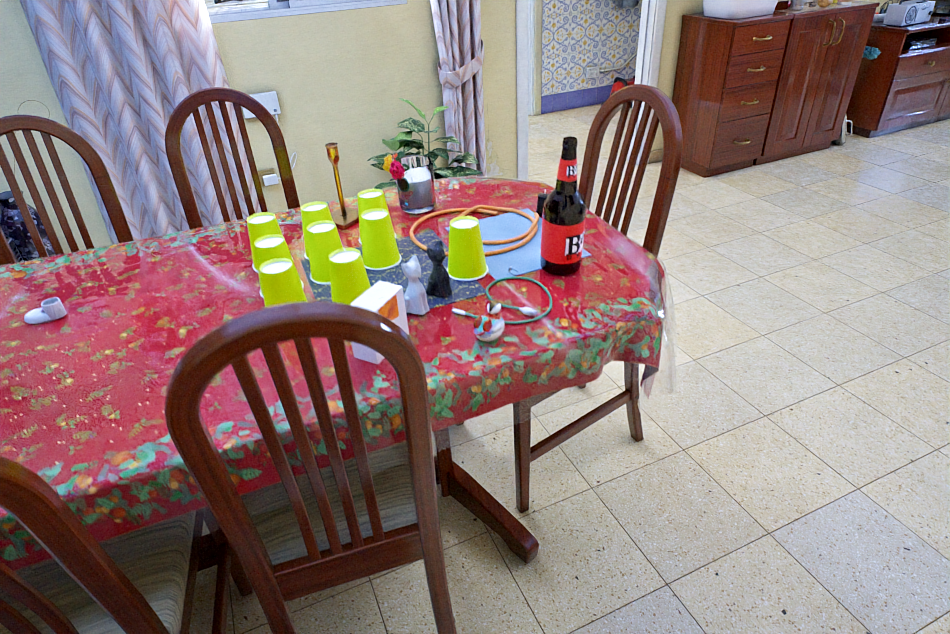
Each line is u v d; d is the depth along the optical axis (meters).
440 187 1.679
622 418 1.946
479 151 3.272
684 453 1.807
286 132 2.908
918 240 2.857
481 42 2.982
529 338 1.053
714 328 2.340
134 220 2.772
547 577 1.489
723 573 1.474
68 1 2.308
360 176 3.169
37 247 1.588
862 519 1.583
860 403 1.949
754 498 1.657
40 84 2.428
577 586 1.465
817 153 3.923
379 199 1.349
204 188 2.792
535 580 1.484
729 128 3.489
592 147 1.599
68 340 1.123
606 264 1.264
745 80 3.362
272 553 1.043
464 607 1.434
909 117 4.119
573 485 1.727
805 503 1.634
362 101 2.983
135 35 2.399
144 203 2.781
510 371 1.003
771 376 2.083
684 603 1.415
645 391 1.356
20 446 0.889
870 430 1.848
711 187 3.532
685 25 3.477
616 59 5.088
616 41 5.005
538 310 1.128
